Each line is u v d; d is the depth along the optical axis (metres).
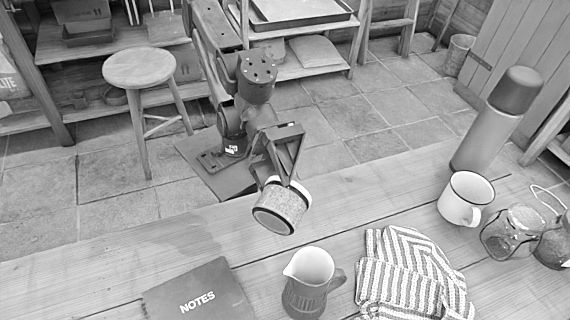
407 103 2.339
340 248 0.668
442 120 2.238
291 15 2.073
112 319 0.556
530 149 1.921
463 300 0.578
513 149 2.092
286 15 2.069
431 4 2.880
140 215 1.627
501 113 0.665
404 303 0.574
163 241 0.655
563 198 1.850
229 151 0.851
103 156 1.860
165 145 1.942
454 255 0.671
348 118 2.193
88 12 1.791
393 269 0.618
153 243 0.651
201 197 1.717
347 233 0.691
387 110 2.273
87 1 1.755
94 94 1.939
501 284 0.635
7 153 1.834
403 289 0.595
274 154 0.546
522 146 2.078
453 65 2.537
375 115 2.230
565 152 1.860
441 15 2.867
